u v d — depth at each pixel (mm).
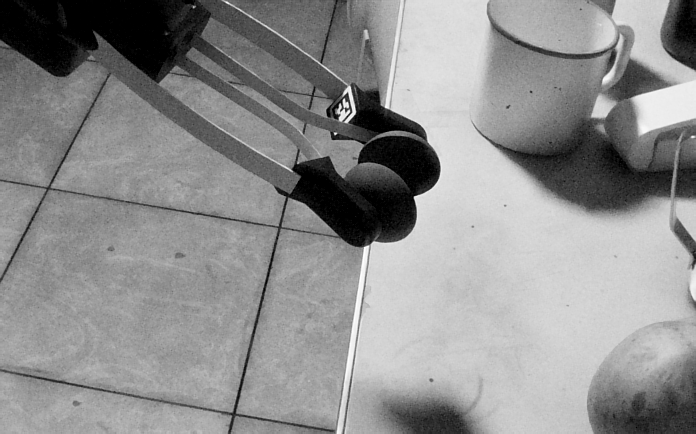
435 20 823
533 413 526
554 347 563
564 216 652
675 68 816
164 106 462
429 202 646
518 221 643
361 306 570
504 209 650
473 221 637
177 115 462
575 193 672
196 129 463
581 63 652
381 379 531
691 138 564
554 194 668
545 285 601
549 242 631
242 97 483
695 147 697
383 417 512
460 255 612
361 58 1885
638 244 640
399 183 467
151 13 468
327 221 474
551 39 732
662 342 474
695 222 665
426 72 761
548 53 644
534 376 545
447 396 528
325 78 514
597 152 711
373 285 584
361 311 568
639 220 659
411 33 802
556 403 533
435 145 693
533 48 645
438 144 694
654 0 905
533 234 635
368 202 463
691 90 698
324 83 516
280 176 465
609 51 657
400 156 513
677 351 466
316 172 461
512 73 666
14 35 494
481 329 567
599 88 687
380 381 530
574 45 725
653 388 461
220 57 493
